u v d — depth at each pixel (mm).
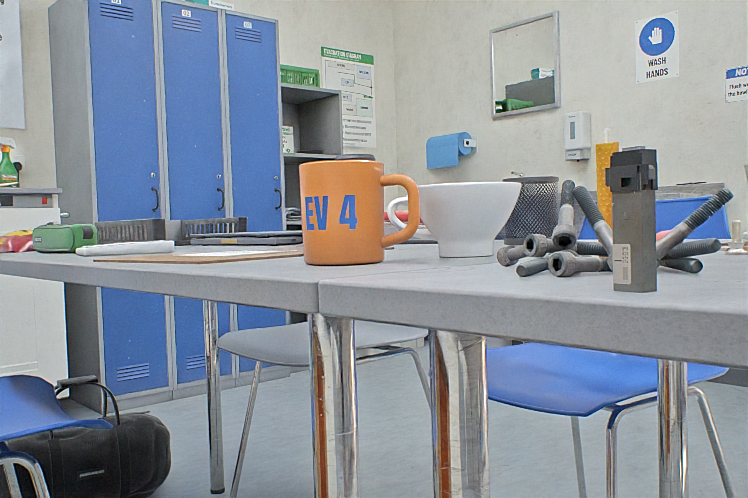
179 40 3145
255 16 3405
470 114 4158
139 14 3023
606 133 596
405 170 4597
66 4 3011
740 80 3016
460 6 4175
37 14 3173
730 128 3058
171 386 3134
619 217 350
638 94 3367
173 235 1988
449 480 471
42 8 3187
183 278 640
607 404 1110
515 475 2097
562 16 3658
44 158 3198
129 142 2998
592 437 2434
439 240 738
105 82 2929
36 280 2627
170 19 3116
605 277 436
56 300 2675
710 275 427
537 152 3817
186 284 636
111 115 2946
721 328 283
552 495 1937
